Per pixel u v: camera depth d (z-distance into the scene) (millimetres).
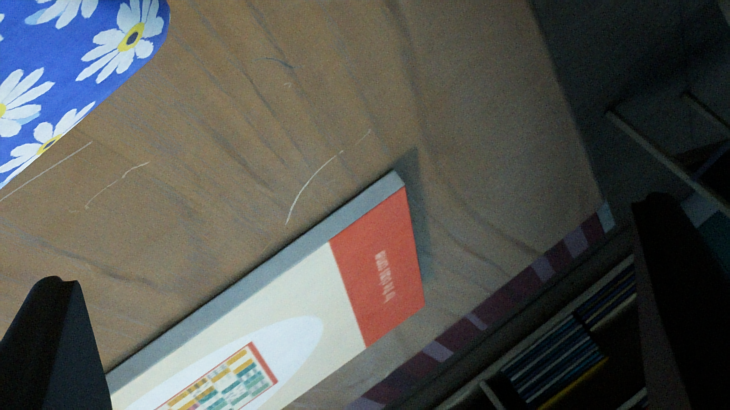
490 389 5333
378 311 570
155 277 430
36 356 111
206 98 356
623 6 3348
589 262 5335
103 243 390
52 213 359
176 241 417
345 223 469
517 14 427
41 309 116
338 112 409
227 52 343
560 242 4836
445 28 405
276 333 516
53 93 279
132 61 288
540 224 640
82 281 403
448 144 483
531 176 571
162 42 293
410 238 517
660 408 106
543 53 467
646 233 107
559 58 3373
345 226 469
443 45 413
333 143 425
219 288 468
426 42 405
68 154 340
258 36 346
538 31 449
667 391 100
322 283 500
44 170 339
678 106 4373
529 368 5339
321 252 473
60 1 256
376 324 584
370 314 567
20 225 355
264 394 572
